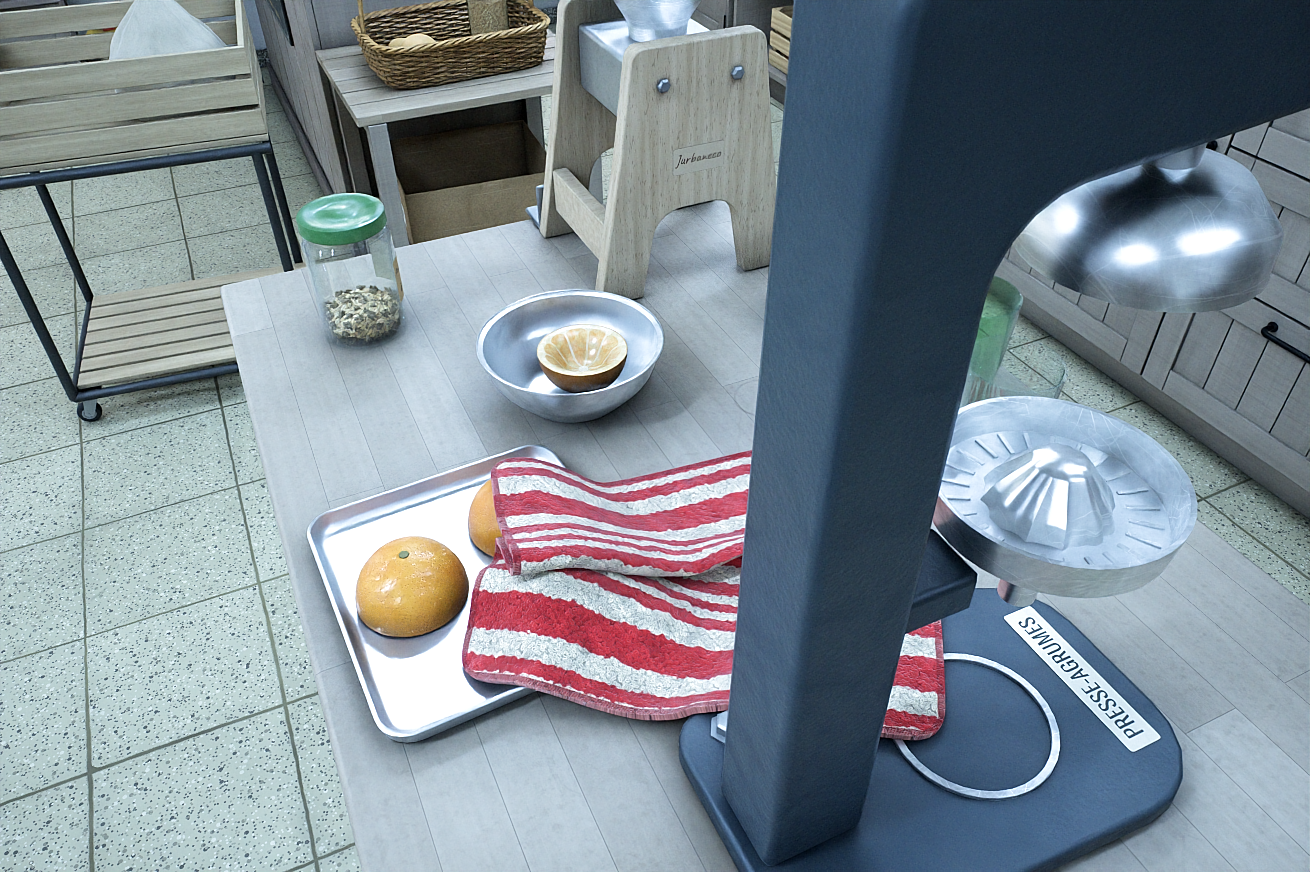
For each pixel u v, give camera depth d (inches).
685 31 33.96
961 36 9.32
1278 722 22.43
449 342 34.56
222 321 93.25
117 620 70.48
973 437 18.80
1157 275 12.55
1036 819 19.90
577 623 23.25
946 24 9.16
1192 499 16.40
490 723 22.56
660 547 25.44
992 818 19.93
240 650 68.33
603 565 23.91
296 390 32.45
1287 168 68.52
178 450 85.00
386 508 27.78
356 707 22.92
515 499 25.83
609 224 34.42
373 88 86.37
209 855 56.94
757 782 18.05
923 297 11.25
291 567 26.39
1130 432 17.89
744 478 28.71
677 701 22.42
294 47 111.03
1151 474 17.65
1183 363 81.18
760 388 13.62
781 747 16.58
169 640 69.05
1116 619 24.77
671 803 21.00
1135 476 17.90
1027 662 22.91
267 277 38.10
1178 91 11.06
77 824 58.47
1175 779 20.58
